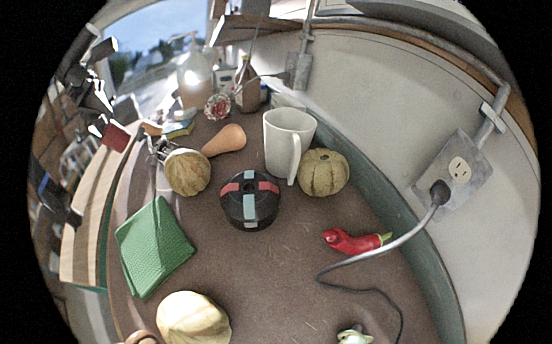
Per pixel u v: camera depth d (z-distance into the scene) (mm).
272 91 533
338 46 208
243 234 223
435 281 134
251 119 457
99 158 281
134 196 223
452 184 98
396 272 195
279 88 502
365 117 243
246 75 377
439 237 147
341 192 302
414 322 120
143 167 277
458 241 108
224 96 371
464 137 68
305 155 244
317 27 218
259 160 332
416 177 182
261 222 207
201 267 178
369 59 170
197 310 95
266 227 232
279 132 212
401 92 153
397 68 135
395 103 173
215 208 244
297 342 125
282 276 189
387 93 177
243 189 216
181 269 168
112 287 93
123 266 125
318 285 184
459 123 84
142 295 110
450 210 103
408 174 196
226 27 236
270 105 405
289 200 274
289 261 205
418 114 143
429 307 130
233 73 641
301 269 198
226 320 112
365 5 69
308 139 233
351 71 219
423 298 150
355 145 297
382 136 224
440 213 119
